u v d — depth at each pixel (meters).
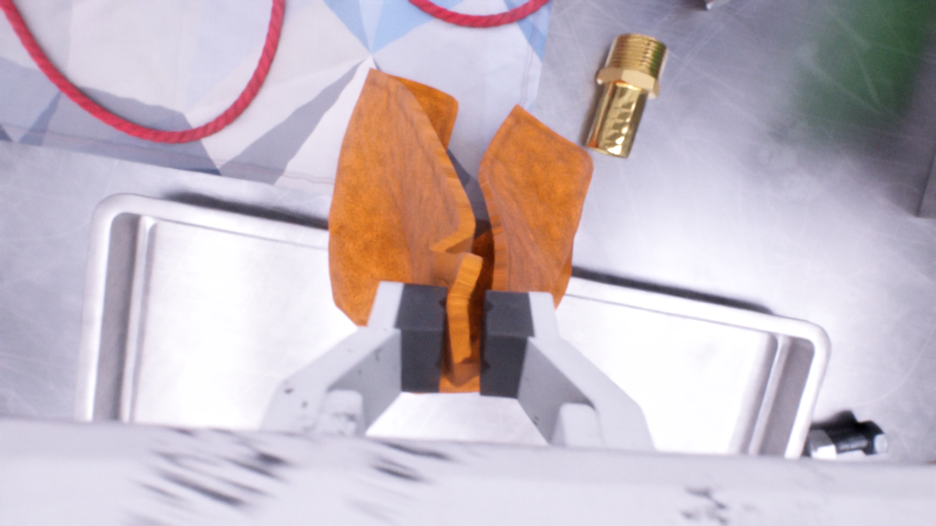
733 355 0.341
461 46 0.306
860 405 0.356
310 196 0.315
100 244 0.284
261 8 0.297
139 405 0.325
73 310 0.318
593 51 0.311
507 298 0.106
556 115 0.316
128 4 0.293
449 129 0.308
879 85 0.324
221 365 0.324
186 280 0.315
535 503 0.058
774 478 0.064
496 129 0.314
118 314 0.305
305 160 0.311
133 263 0.309
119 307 0.305
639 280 0.334
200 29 0.297
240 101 0.297
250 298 0.318
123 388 0.321
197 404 0.327
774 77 0.319
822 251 0.338
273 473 0.058
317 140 0.310
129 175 0.308
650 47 0.280
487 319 0.099
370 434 0.336
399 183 0.237
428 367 0.101
